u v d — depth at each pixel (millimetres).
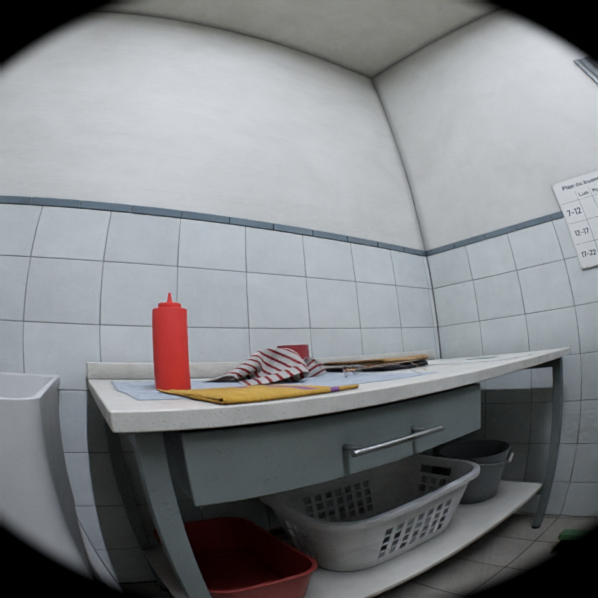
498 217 1290
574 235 1013
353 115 1630
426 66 1522
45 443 279
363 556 546
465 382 578
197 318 981
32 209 780
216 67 1242
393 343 1349
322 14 1258
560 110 970
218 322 1011
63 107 854
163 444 332
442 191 1521
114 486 718
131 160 970
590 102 840
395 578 484
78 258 837
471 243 1396
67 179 849
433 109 1527
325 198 1350
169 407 339
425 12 1165
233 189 1143
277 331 1103
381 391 471
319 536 563
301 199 1285
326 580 508
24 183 772
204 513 815
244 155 1201
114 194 924
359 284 1326
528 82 1052
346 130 1554
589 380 928
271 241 1170
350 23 1337
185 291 981
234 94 1252
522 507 972
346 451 432
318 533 563
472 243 1393
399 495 930
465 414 582
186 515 786
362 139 1598
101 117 930
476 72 1267
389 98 1780
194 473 327
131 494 675
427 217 1593
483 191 1343
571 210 1015
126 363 816
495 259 1302
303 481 389
